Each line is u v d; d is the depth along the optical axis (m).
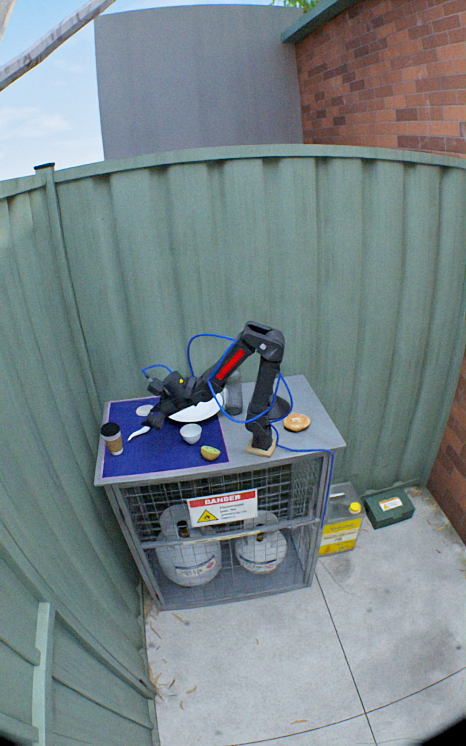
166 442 1.351
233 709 1.177
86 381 1.554
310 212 1.402
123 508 1.291
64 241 1.332
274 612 1.652
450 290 1.640
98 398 1.622
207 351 1.603
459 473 1.878
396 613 1.513
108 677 0.875
